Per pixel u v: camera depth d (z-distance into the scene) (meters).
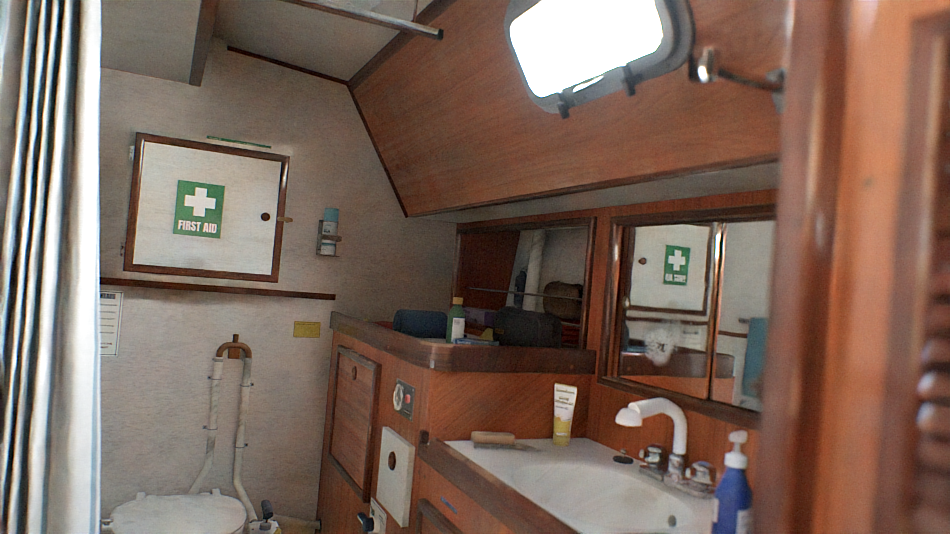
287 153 2.096
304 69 2.257
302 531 2.290
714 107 1.027
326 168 2.299
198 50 1.750
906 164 0.458
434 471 1.405
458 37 1.572
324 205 2.299
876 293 0.490
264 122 2.208
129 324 2.051
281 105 2.230
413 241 2.440
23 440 1.160
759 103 0.956
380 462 1.681
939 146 0.446
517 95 1.472
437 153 1.969
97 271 1.221
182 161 1.956
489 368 1.520
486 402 1.534
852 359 0.502
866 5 0.517
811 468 0.518
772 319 0.533
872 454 0.482
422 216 2.366
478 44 1.512
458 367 1.487
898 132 0.485
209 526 1.755
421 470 1.471
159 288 2.085
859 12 0.522
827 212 0.519
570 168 1.428
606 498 1.371
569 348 1.730
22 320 1.153
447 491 1.336
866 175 0.505
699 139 1.083
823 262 0.519
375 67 2.057
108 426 2.033
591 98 1.250
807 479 0.516
